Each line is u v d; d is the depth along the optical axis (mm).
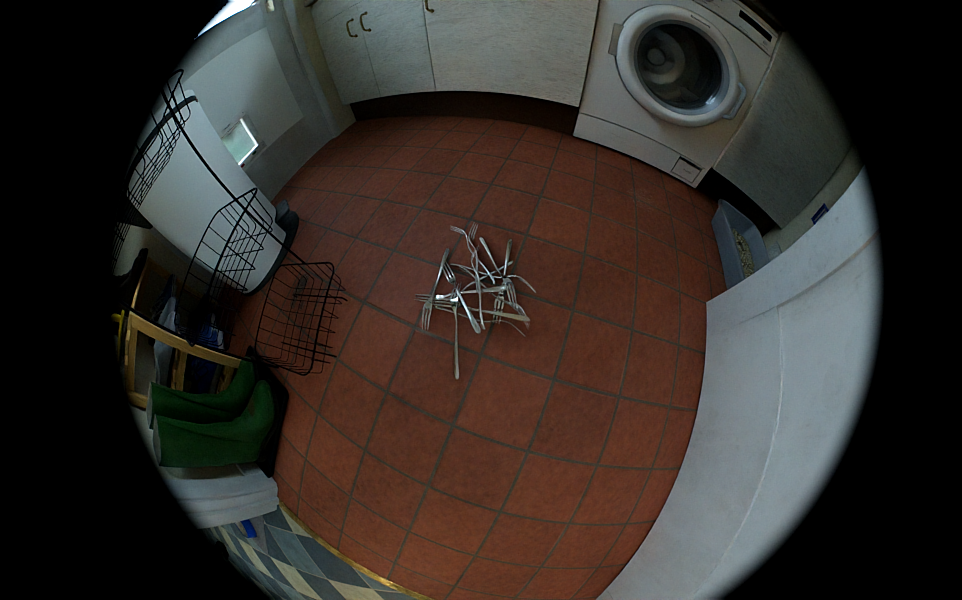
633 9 194
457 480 305
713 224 559
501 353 413
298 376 372
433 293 455
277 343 403
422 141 742
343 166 712
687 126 435
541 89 586
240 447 171
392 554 194
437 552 214
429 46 491
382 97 783
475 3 312
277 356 387
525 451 332
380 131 828
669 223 562
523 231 534
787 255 166
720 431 222
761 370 186
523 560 207
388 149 734
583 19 294
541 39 407
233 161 257
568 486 294
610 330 427
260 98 328
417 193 602
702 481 184
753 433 138
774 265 205
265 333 411
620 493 271
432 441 339
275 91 378
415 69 594
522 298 461
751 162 362
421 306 454
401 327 434
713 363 337
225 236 285
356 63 548
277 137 540
